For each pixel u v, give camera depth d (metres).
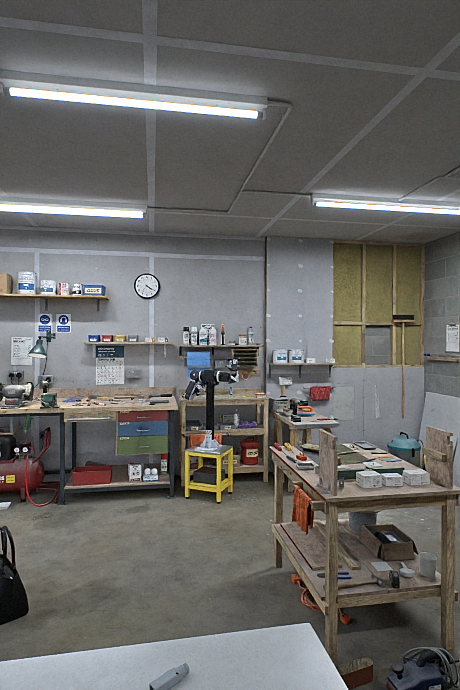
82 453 4.791
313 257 5.147
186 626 2.352
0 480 4.057
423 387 5.408
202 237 4.997
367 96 2.153
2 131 2.531
